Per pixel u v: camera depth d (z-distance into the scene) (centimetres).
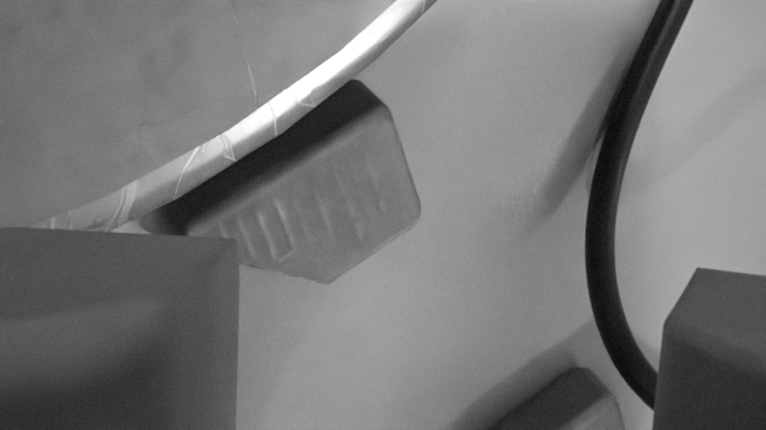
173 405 6.3
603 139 32.3
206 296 7.2
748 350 5.5
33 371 5.4
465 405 32.4
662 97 33.2
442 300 31.3
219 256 7.7
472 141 30.7
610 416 33.1
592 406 32.9
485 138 30.9
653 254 34.3
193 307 6.8
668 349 6.0
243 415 29.4
